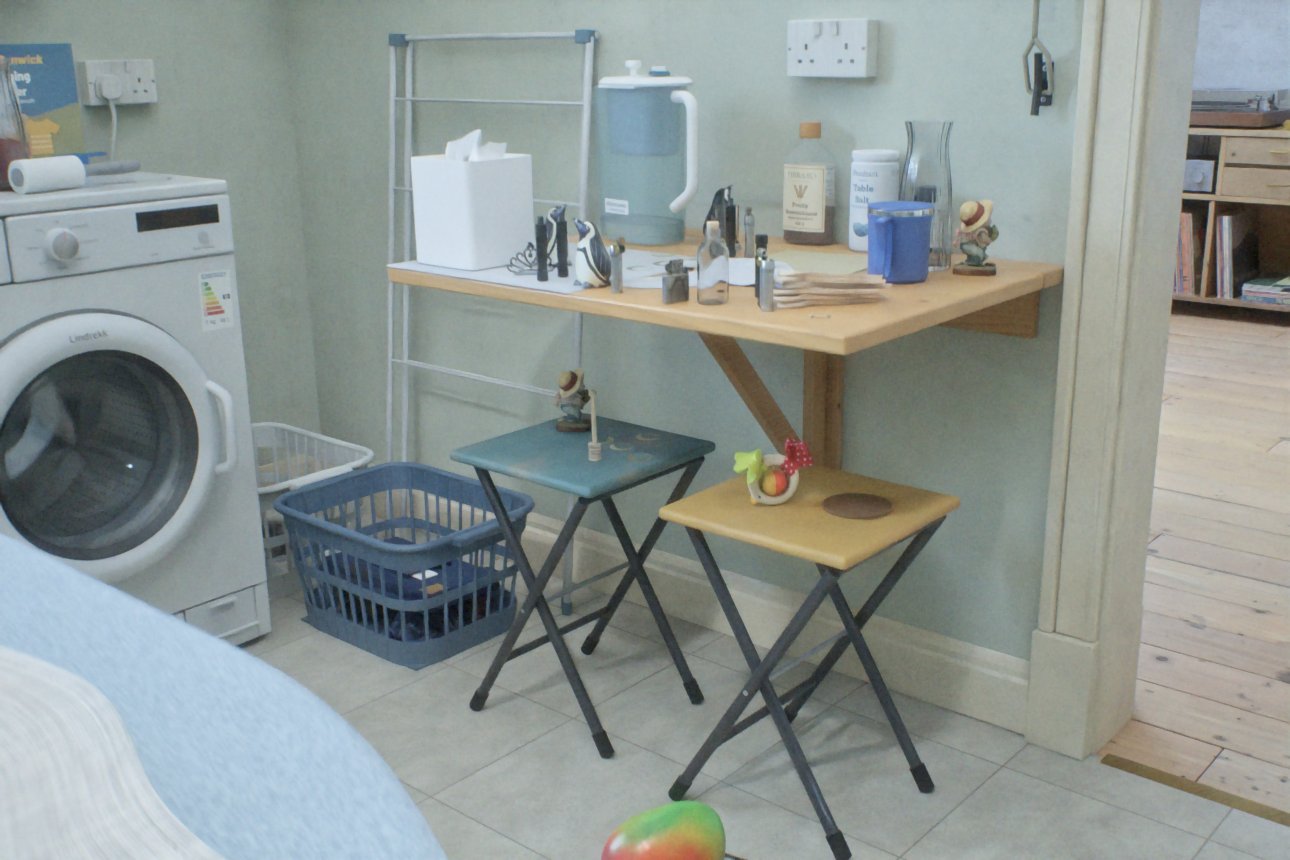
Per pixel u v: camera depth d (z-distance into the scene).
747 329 1.563
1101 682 2.016
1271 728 2.122
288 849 0.323
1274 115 4.930
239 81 2.901
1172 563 2.787
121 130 2.718
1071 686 2.016
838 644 2.021
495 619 2.474
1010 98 1.906
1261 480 3.294
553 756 2.069
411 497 2.711
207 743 0.373
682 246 2.123
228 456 2.251
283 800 0.344
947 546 2.141
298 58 2.959
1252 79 5.227
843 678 2.307
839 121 2.097
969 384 2.051
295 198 3.060
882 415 2.167
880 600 1.956
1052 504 1.974
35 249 2.023
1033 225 1.926
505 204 1.934
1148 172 1.803
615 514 2.248
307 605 2.531
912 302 1.652
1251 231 5.204
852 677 2.310
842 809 1.916
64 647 0.434
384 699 2.257
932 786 1.946
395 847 0.324
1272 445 3.572
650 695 2.257
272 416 3.115
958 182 1.987
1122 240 1.829
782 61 2.141
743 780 1.995
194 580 2.339
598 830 1.874
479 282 1.851
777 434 2.110
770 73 2.161
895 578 1.927
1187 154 5.325
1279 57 5.147
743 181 2.243
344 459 2.852
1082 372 1.909
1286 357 4.530
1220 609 2.563
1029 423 1.999
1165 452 3.524
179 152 2.823
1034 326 1.943
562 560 2.734
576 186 2.496
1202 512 3.081
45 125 2.435
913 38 1.983
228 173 2.919
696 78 2.259
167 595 2.304
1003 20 1.887
